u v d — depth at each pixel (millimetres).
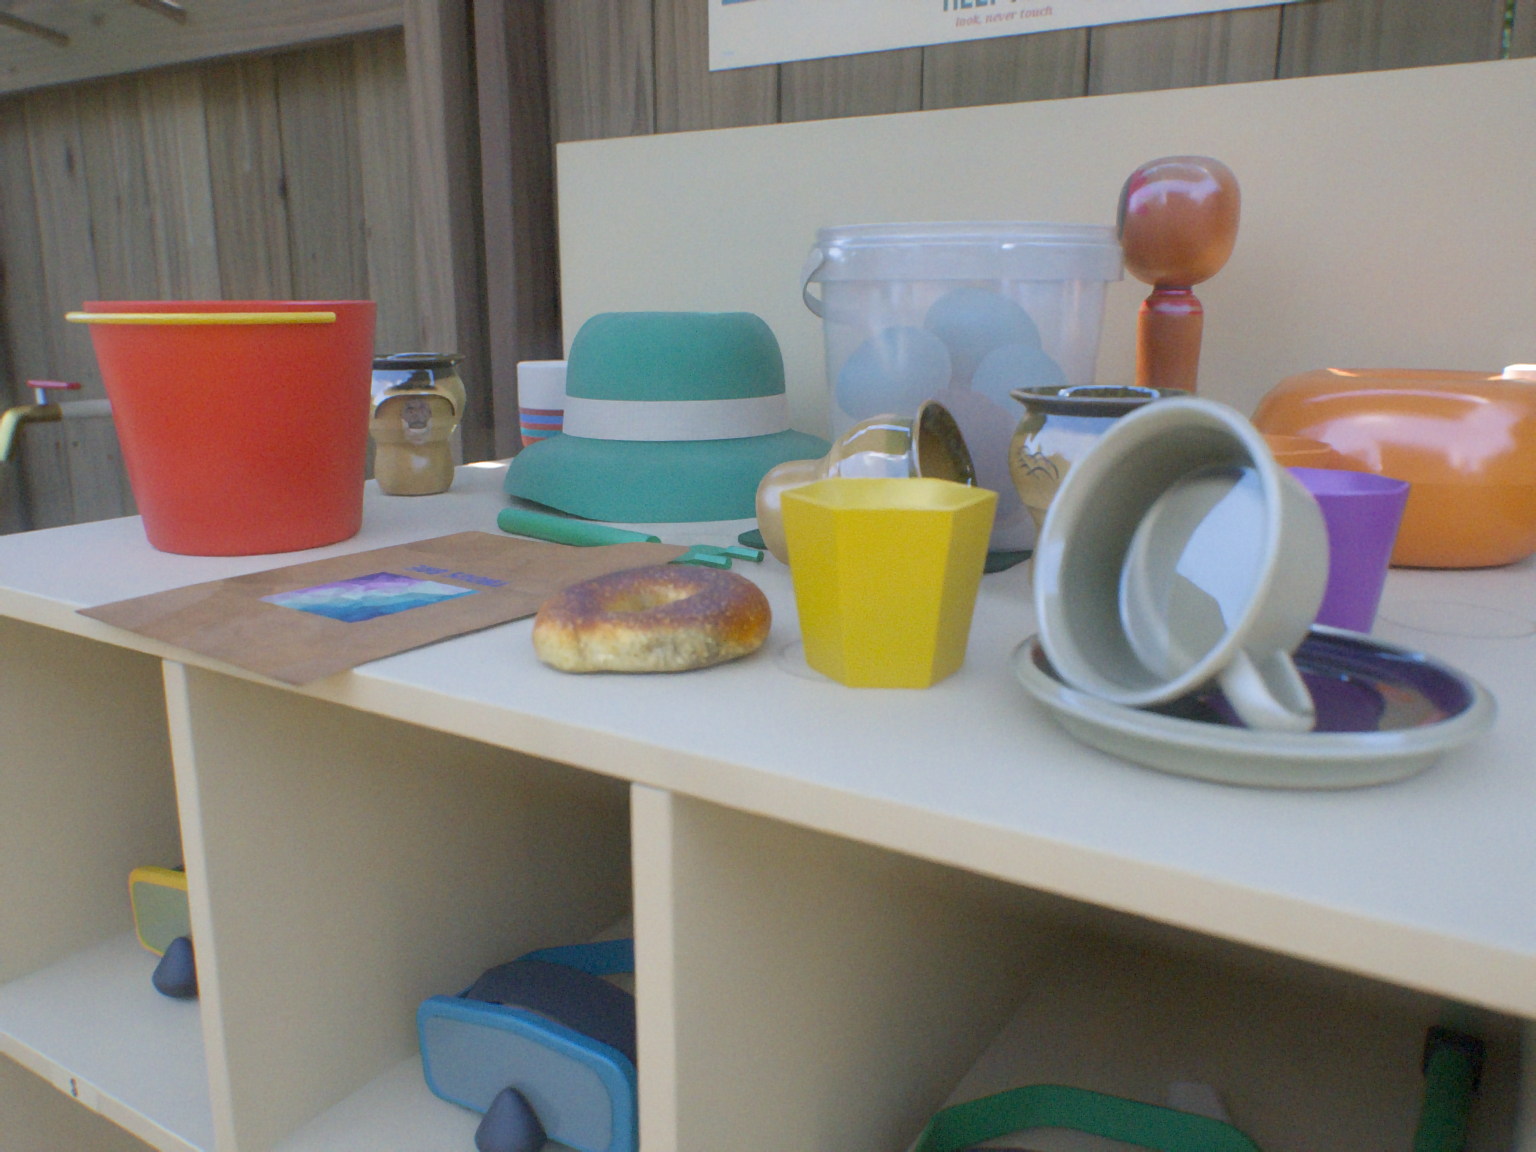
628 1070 630
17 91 1643
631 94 1189
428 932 759
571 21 1211
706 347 898
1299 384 741
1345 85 836
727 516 872
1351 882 333
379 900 723
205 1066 749
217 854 628
